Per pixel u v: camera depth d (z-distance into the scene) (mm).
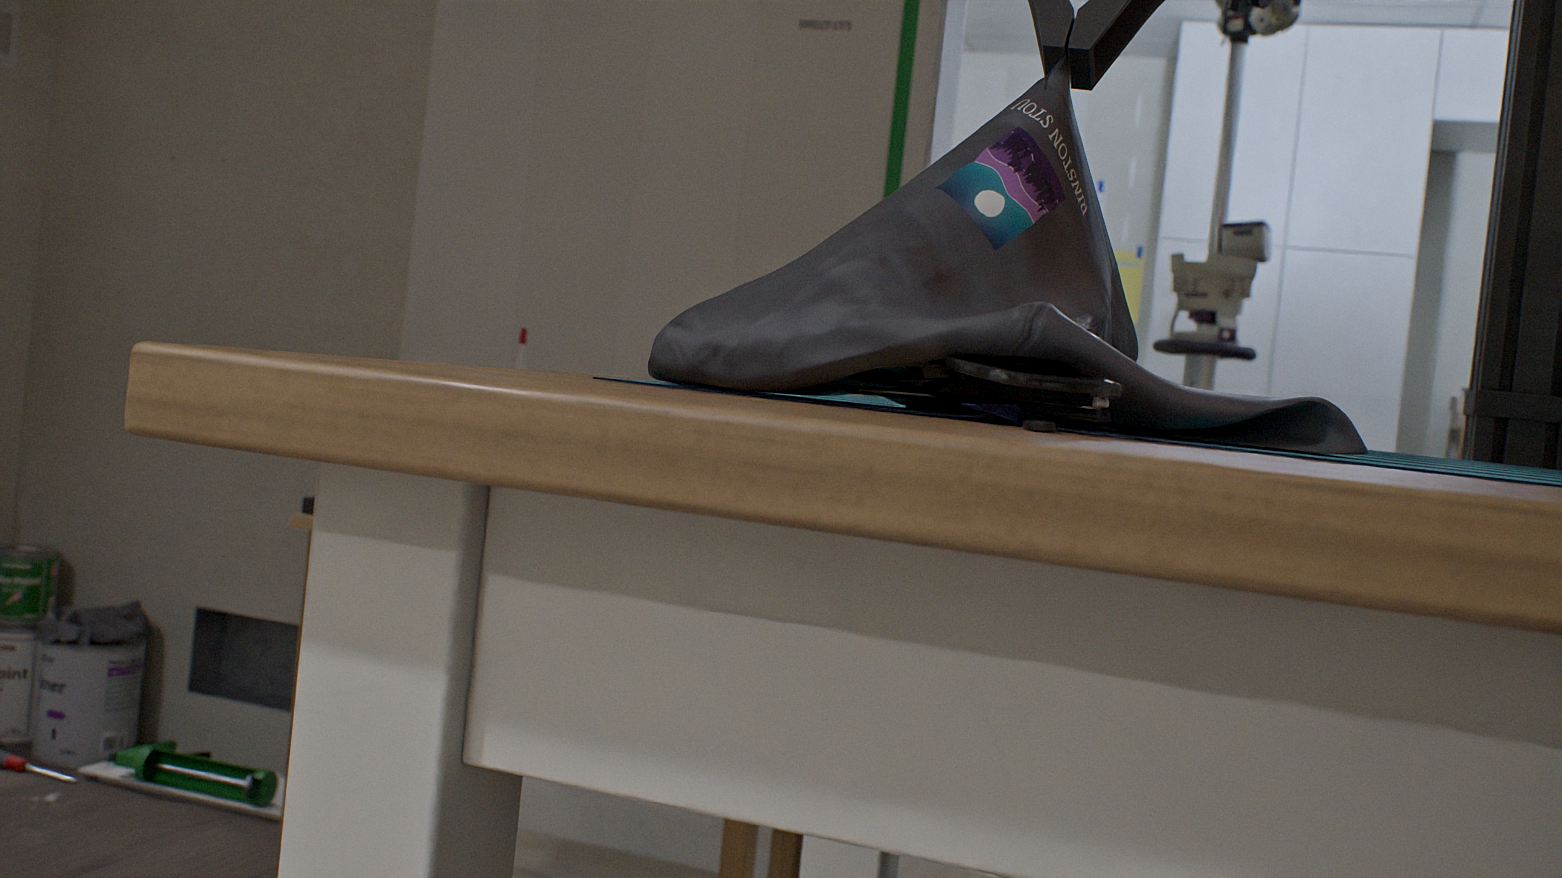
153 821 2283
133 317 2702
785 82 2312
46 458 2761
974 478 365
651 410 392
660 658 445
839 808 426
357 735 466
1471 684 375
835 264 575
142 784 2405
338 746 468
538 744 457
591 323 2412
